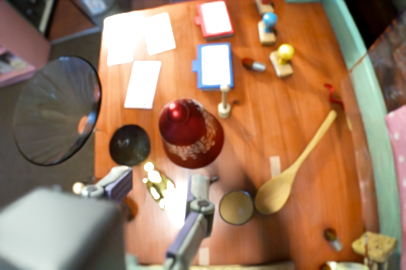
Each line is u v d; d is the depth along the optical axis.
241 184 0.370
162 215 0.375
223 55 0.413
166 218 0.372
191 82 0.428
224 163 0.382
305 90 0.393
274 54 0.398
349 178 0.343
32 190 1.396
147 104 0.427
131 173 0.143
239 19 0.450
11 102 1.625
